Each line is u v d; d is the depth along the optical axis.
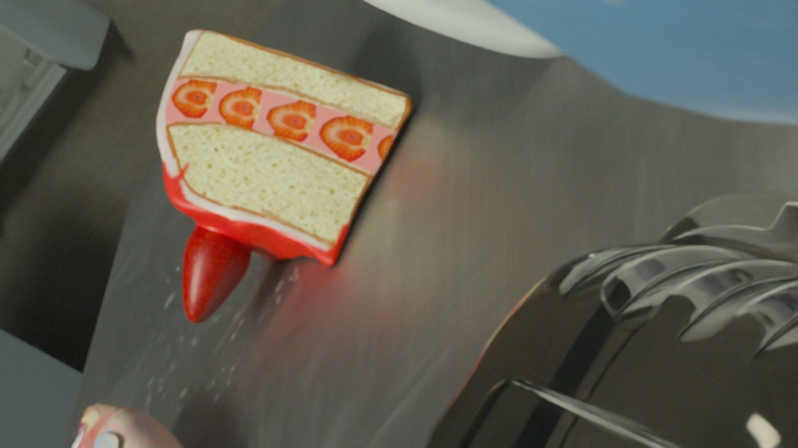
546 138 0.533
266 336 0.657
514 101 0.570
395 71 0.692
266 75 0.667
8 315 4.591
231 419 0.642
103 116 4.239
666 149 0.462
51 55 3.857
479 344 0.497
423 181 0.602
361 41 0.753
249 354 0.663
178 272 0.810
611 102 0.507
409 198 0.605
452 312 0.525
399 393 0.527
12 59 4.160
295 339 0.629
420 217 0.587
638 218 0.456
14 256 4.485
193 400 0.692
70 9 4.014
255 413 0.624
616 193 0.474
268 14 4.063
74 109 4.233
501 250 0.518
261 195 0.651
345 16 0.795
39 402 3.206
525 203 0.521
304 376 0.602
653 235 0.444
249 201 0.652
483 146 0.572
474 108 0.597
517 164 0.541
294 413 0.592
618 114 0.498
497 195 0.542
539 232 0.502
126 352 0.814
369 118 0.648
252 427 0.619
